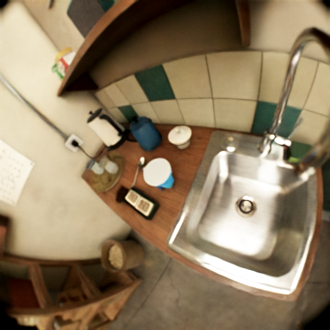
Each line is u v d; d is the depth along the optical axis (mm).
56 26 196
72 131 576
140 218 364
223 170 456
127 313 630
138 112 597
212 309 499
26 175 378
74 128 582
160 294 728
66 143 540
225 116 368
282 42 103
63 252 569
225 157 389
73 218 655
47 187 494
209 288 642
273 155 289
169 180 347
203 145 423
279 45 113
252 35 132
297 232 171
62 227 581
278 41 108
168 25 189
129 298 721
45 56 296
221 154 380
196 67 266
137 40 253
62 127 519
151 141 477
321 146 53
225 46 187
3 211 246
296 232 175
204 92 328
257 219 322
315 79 102
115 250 905
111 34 151
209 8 120
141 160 501
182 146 428
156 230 323
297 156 224
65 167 580
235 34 150
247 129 360
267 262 211
